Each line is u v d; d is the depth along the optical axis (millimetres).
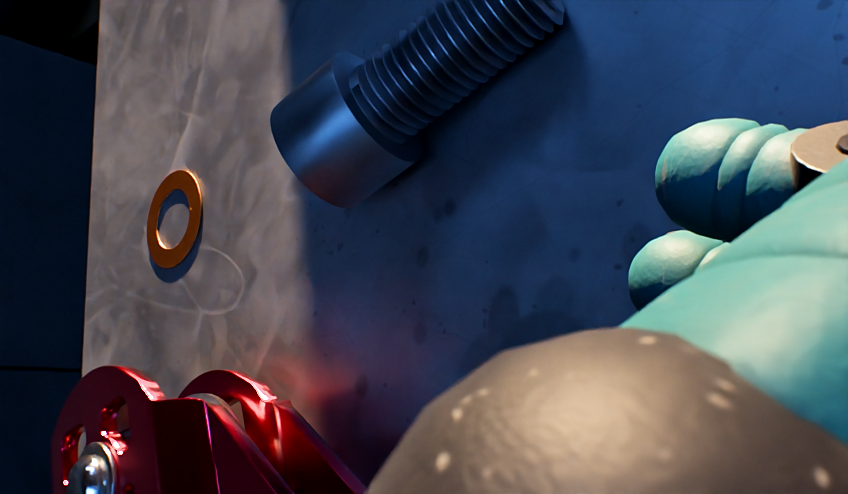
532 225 166
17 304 1362
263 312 223
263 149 234
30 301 1379
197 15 270
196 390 222
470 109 182
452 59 162
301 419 186
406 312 186
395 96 168
